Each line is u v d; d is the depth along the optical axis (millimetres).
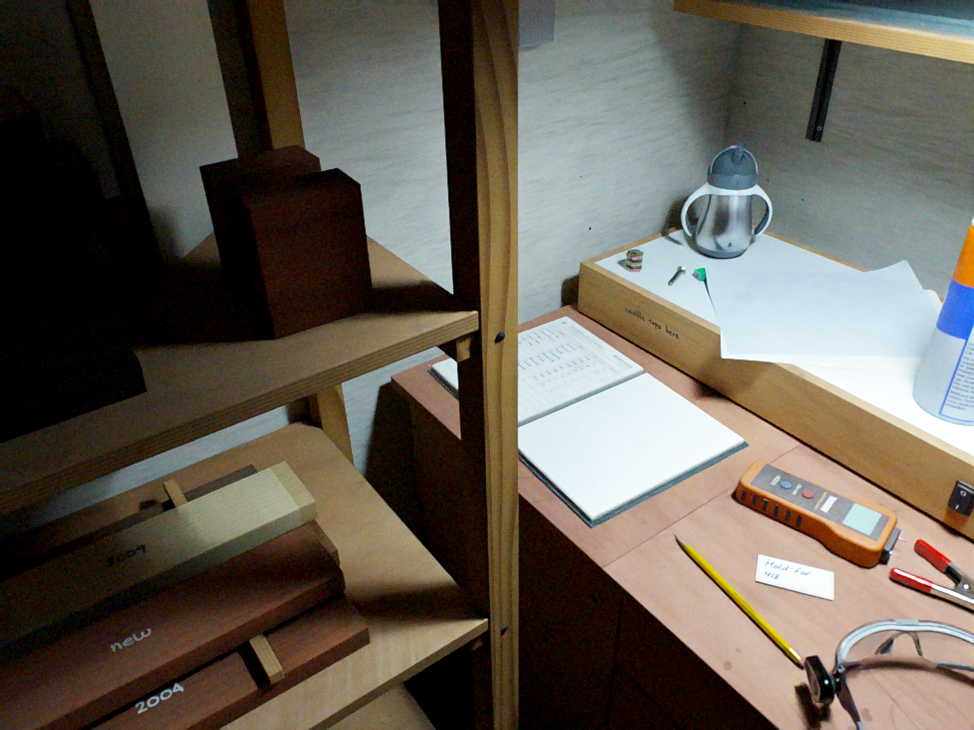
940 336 790
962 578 732
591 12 1011
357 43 845
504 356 595
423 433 1076
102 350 455
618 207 1207
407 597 771
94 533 820
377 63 869
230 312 565
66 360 445
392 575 795
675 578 758
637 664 808
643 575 762
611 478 864
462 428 650
